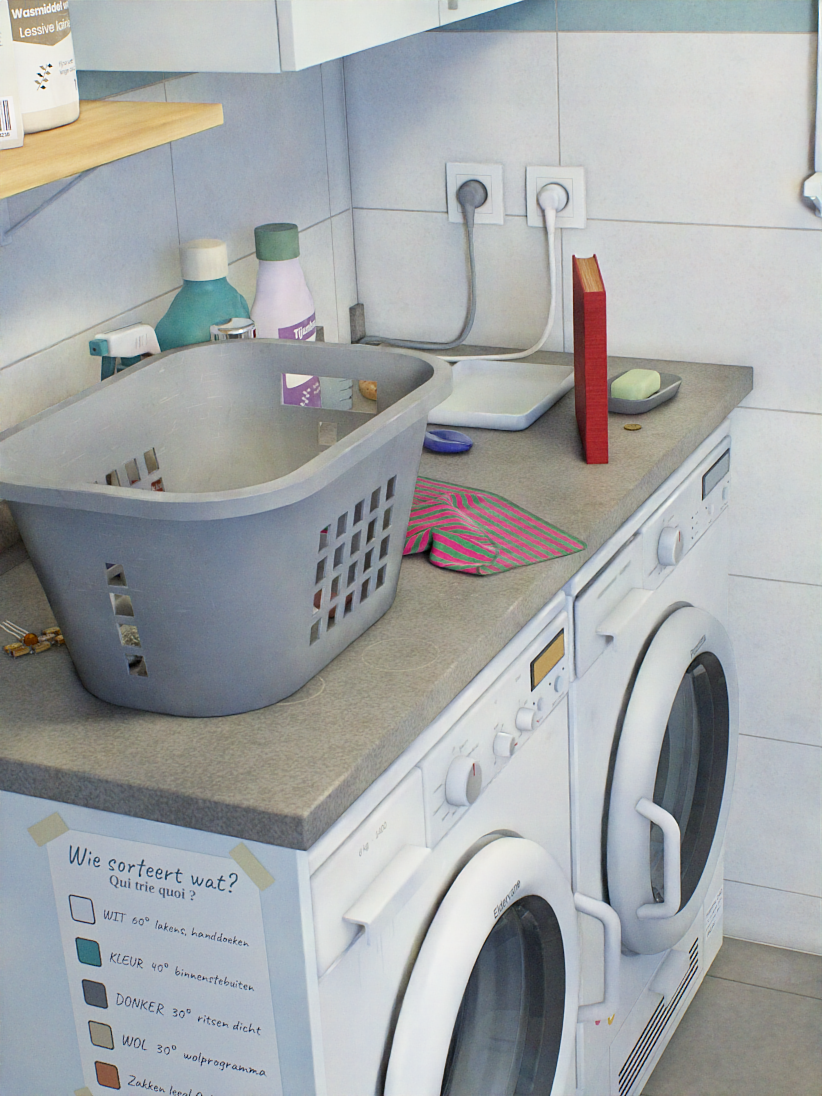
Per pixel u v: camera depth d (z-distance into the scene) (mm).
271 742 1660
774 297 2576
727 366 2627
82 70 2167
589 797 2253
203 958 1641
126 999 1698
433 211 2746
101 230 2236
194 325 2165
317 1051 1634
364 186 2777
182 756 1644
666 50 2520
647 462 2280
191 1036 1679
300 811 1545
